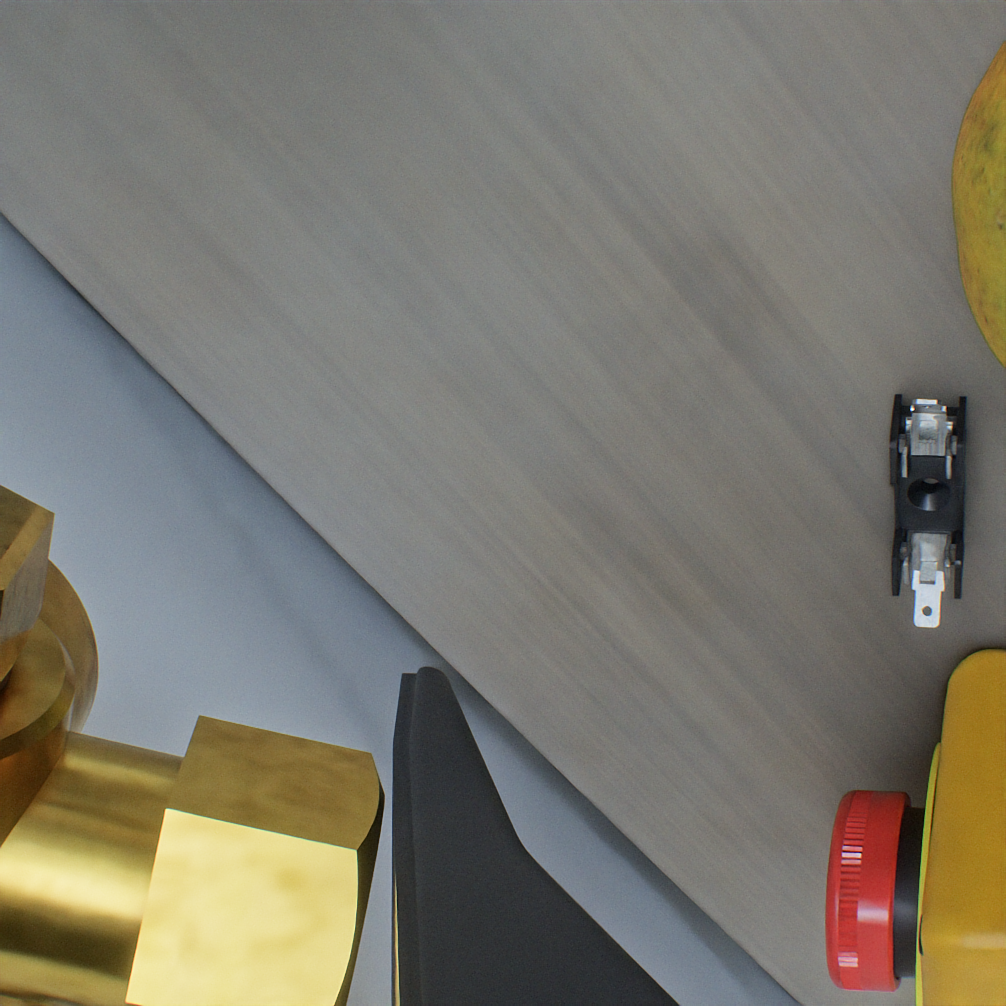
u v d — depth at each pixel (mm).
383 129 292
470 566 357
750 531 332
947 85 261
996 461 307
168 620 336
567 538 345
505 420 328
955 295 286
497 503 343
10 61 300
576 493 336
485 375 322
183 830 94
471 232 302
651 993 77
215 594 349
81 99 302
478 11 272
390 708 377
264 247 315
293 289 320
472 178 294
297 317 324
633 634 359
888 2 254
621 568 347
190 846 94
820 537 329
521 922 83
